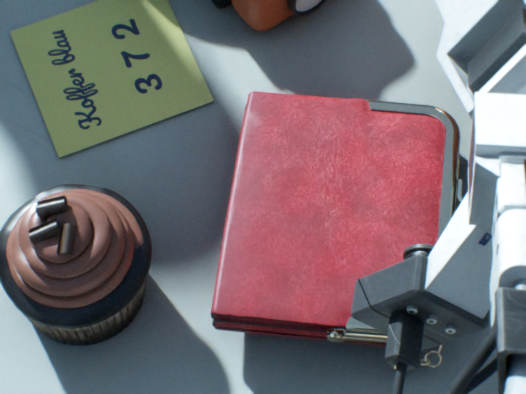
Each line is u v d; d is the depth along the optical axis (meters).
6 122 0.702
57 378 0.640
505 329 0.401
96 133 0.695
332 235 0.637
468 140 0.685
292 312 0.617
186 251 0.665
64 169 0.688
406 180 0.651
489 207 0.476
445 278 0.521
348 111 0.672
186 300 0.654
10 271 0.624
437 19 0.717
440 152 0.660
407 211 0.642
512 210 0.441
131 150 0.691
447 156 0.658
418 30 0.715
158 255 0.665
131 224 0.629
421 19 0.718
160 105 0.700
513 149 0.476
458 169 0.678
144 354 0.643
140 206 0.677
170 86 0.705
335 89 0.701
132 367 0.640
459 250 0.517
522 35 0.510
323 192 0.649
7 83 0.712
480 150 0.477
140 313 0.652
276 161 0.658
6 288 0.623
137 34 0.720
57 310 0.613
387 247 0.633
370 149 0.661
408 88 0.700
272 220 0.641
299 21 0.721
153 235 0.670
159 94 0.703
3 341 0.649
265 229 0.639
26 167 0.690
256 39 0.717
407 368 0.530
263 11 0.697
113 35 0.720
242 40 0.717
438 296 0.523
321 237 0.636
